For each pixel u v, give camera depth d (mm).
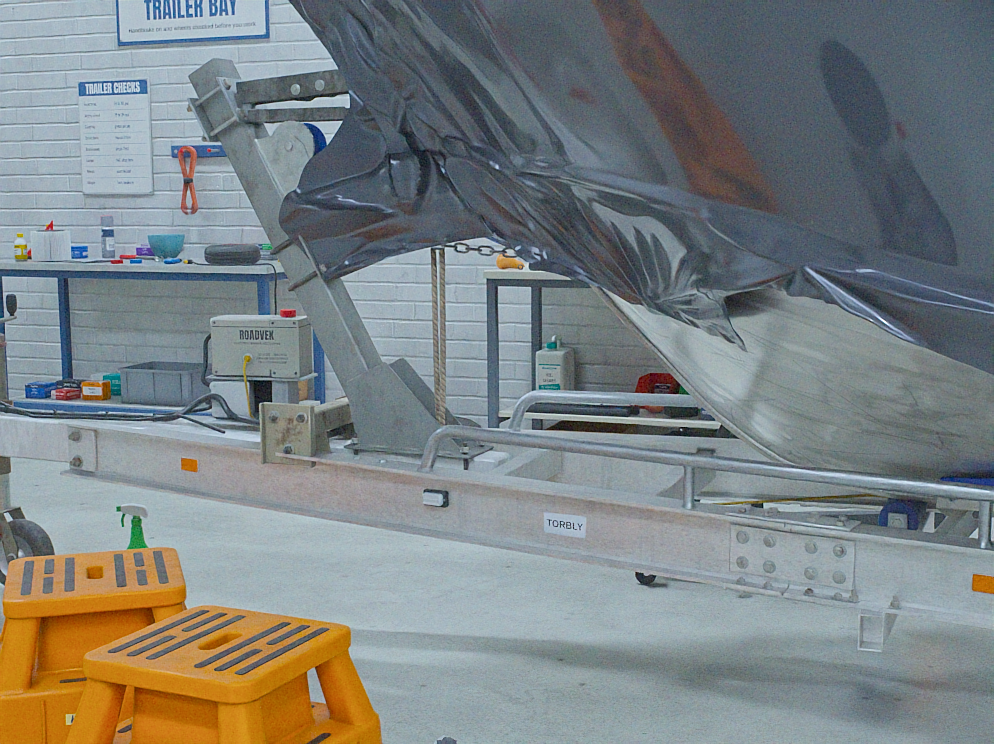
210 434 4054
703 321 3133
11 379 7802
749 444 3514
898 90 2377
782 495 3926
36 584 3245
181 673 2647
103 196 7432
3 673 3107
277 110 3852
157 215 7323
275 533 5289
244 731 2596
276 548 5073
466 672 3777
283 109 3845
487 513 3465
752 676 3725
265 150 3871
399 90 3518
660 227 2989
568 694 3608
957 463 3170
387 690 3649
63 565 3404
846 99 2447
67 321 7544
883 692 3601
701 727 3383
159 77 7217
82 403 7005
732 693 3604
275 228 3887
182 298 7329
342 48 3644
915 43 2325
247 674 2638
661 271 3130
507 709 3510
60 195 7531
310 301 3875
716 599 4408
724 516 3091
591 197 3174
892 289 2493
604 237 3245
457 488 3503
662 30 2659
